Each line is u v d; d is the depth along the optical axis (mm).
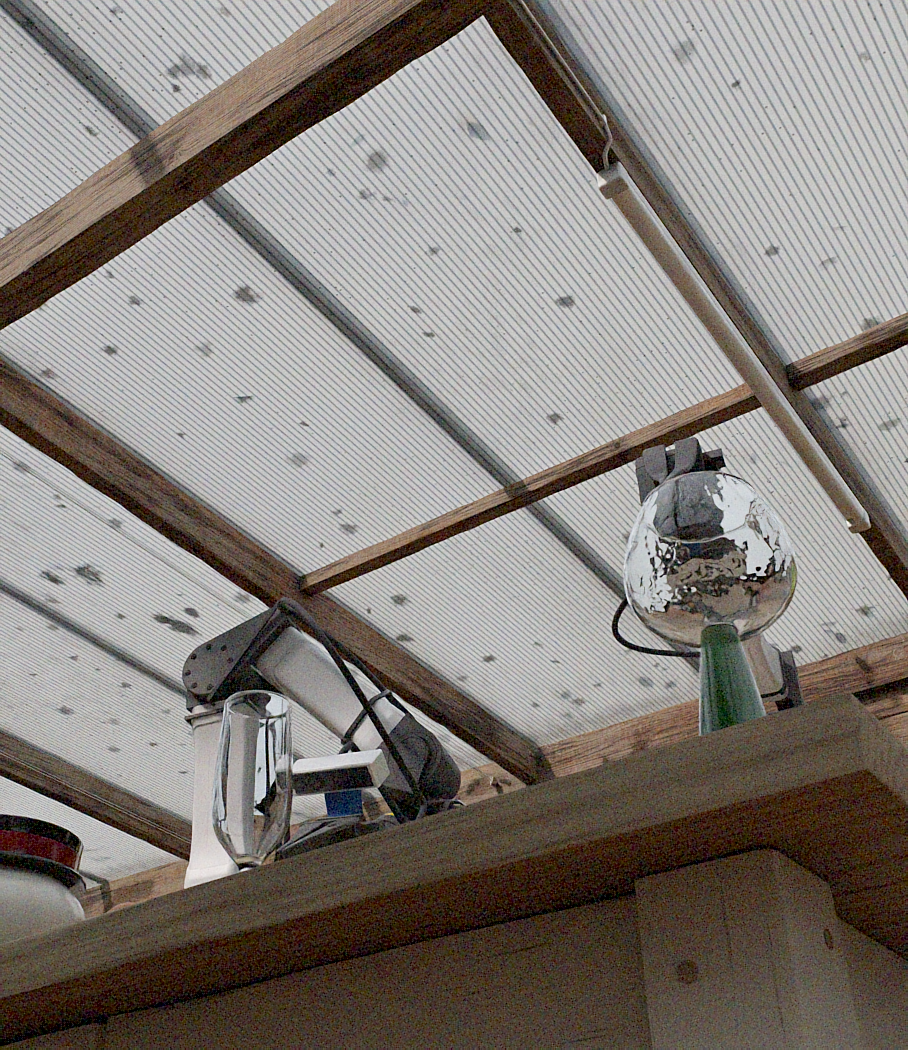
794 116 2217
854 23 2074
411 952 638
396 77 2162
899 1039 634
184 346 2683
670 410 2830
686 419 2799
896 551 3065
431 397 2803
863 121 2224
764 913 523
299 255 2480
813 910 548
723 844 536
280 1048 660
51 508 3138
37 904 869
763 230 2420
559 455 2958
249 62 2141
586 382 2760
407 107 2209
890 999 645
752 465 2982
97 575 3367
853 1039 533
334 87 1871
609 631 3572
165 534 3021
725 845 537
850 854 552
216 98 2011
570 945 586
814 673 3659
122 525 3192
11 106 2214
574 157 2290
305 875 617
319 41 1886
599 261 2485
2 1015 744
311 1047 648
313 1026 654
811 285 2530
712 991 521
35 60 2142
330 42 1863
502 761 3965
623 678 3782
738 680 601
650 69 2145
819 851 547
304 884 614
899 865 566
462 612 3500
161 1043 712
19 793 4460
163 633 3601
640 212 2191
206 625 3565
